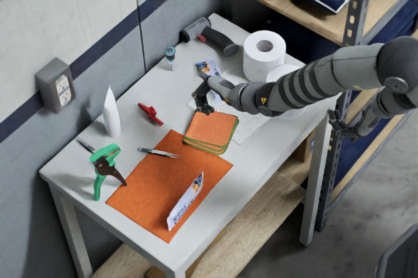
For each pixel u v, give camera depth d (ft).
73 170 6.733
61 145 6.886
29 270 7.553
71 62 6.379
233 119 6.962
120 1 6.492
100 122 7.027
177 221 6.358
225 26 7.682
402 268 8.328
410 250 8.449
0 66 5.708
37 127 6.461
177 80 7.295
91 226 8.113
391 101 6.057
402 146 10.296
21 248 7.229
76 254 7.788
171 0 7.119
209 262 8.266
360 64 4.887
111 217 6.459
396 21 8.393
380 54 4.794
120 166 6.749
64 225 7.407
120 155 6.816
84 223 7.958
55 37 6.048
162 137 6.920
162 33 7.287
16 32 5.659
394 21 8.387
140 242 6.320
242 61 7.413
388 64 4.716
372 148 9.882
